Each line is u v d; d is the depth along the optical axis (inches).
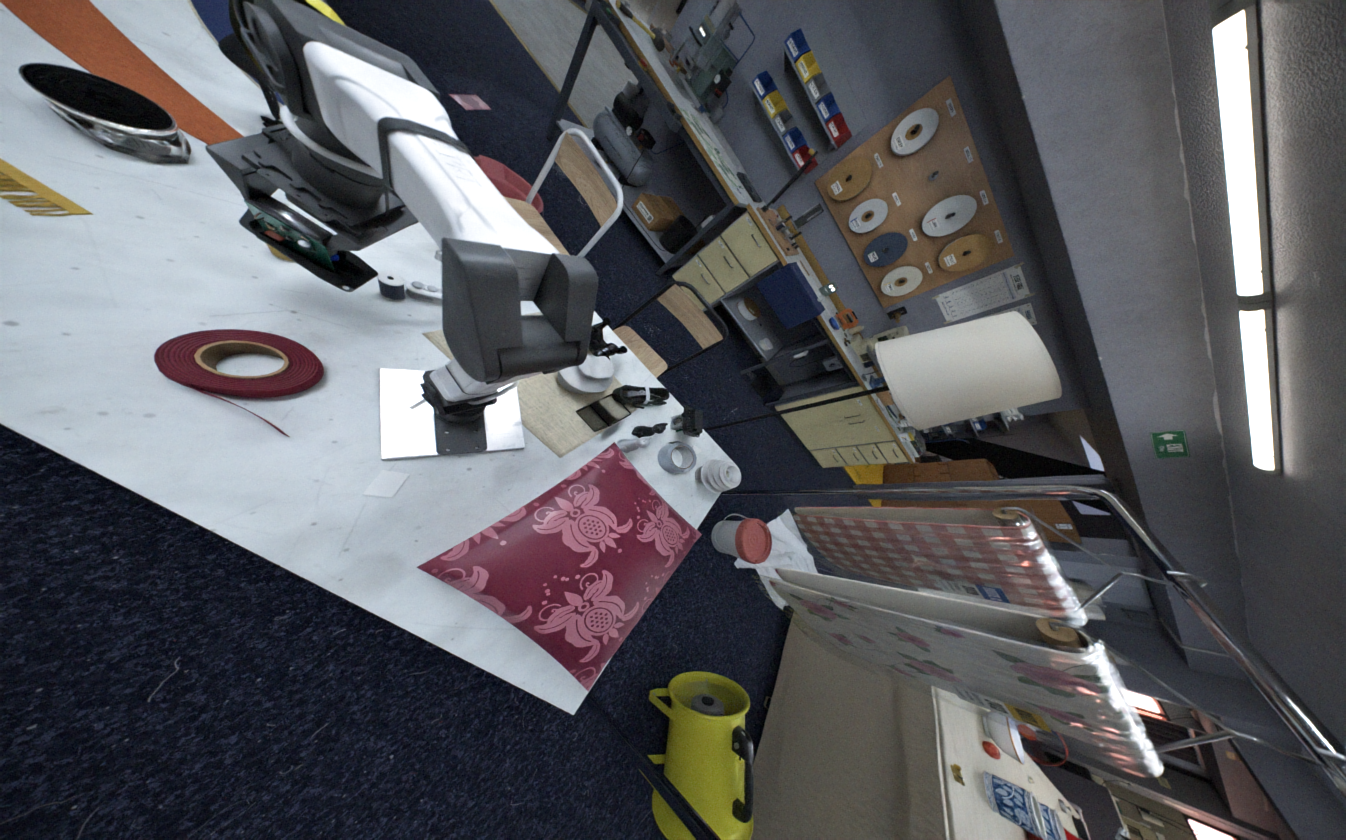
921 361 27.89
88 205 13.41
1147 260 54.29
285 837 26.16
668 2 129.39
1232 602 89.90
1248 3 31.94
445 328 8.31
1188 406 65.00
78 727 22.38
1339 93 29.58
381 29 58.41
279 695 28.18
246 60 15.26
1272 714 99.62
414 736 32.65
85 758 22.20
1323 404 43.94
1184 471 73.23
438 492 18.23
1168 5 39.11
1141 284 56.49
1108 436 82.23
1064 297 68.05
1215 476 71.15
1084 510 161.57
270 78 7.08
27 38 13.80
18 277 11.82
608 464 23.66
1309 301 39.73
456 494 18.78
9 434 24.14
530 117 78.98
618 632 19.46
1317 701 78.09
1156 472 76.03
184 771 24.32
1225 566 83.86
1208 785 188.00
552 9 105.80
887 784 47.58
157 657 25.09
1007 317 25.63
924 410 28.96
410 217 13.86
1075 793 192.58
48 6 14.37
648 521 23.14
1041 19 43.91
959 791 47.35
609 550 20.03
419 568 15.36
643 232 86.35
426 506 17.65
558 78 93.88
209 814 24.41
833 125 65.08
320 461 15.48
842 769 51.33
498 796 35.29
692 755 40.86
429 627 16.11
